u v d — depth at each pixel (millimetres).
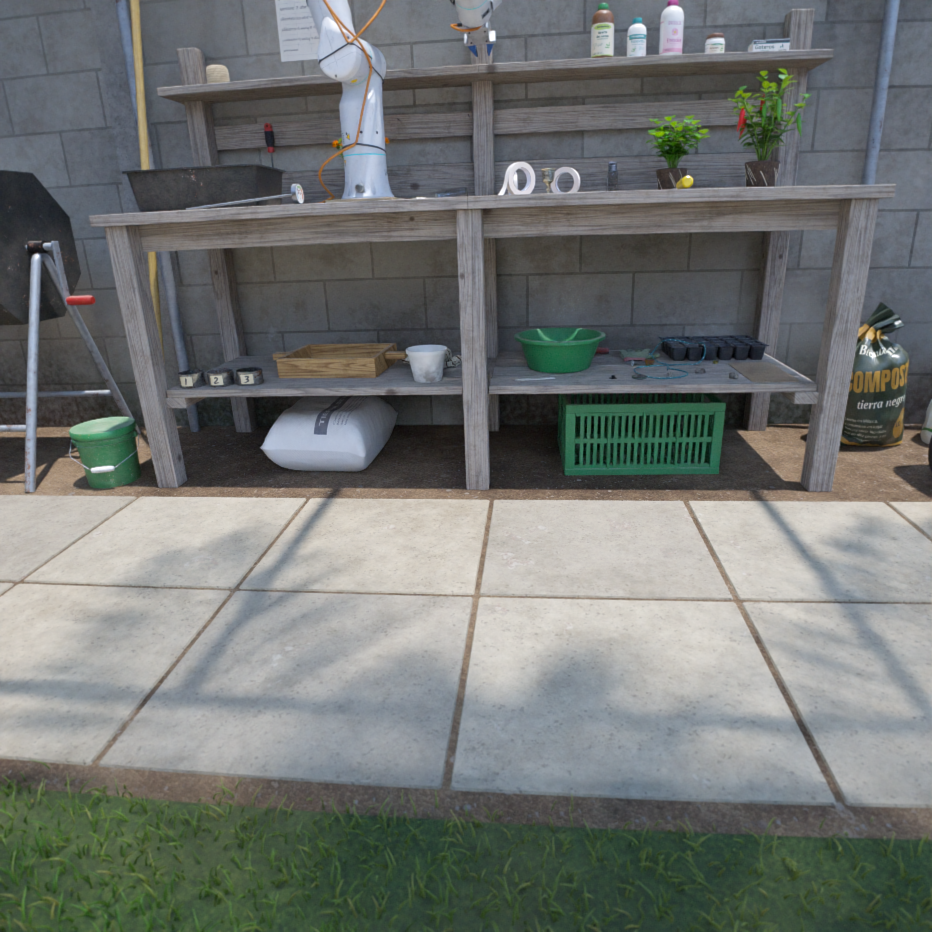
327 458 2158
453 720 1087
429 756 1008
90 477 2142
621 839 858
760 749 994
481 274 1796
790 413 2537
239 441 2582
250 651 1277
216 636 1328
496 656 1239
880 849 822
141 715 1112
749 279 2379
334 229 1858
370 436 2236
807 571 1487
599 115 2206
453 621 1354
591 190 2307
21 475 2295
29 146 2453
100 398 2804
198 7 2231
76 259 2409
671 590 1435
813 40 2092
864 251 1678
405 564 1589
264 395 2024
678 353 2183
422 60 2228
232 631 1344
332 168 2382
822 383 1827
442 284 2494
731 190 1639
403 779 967
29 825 900
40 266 2157
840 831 855
